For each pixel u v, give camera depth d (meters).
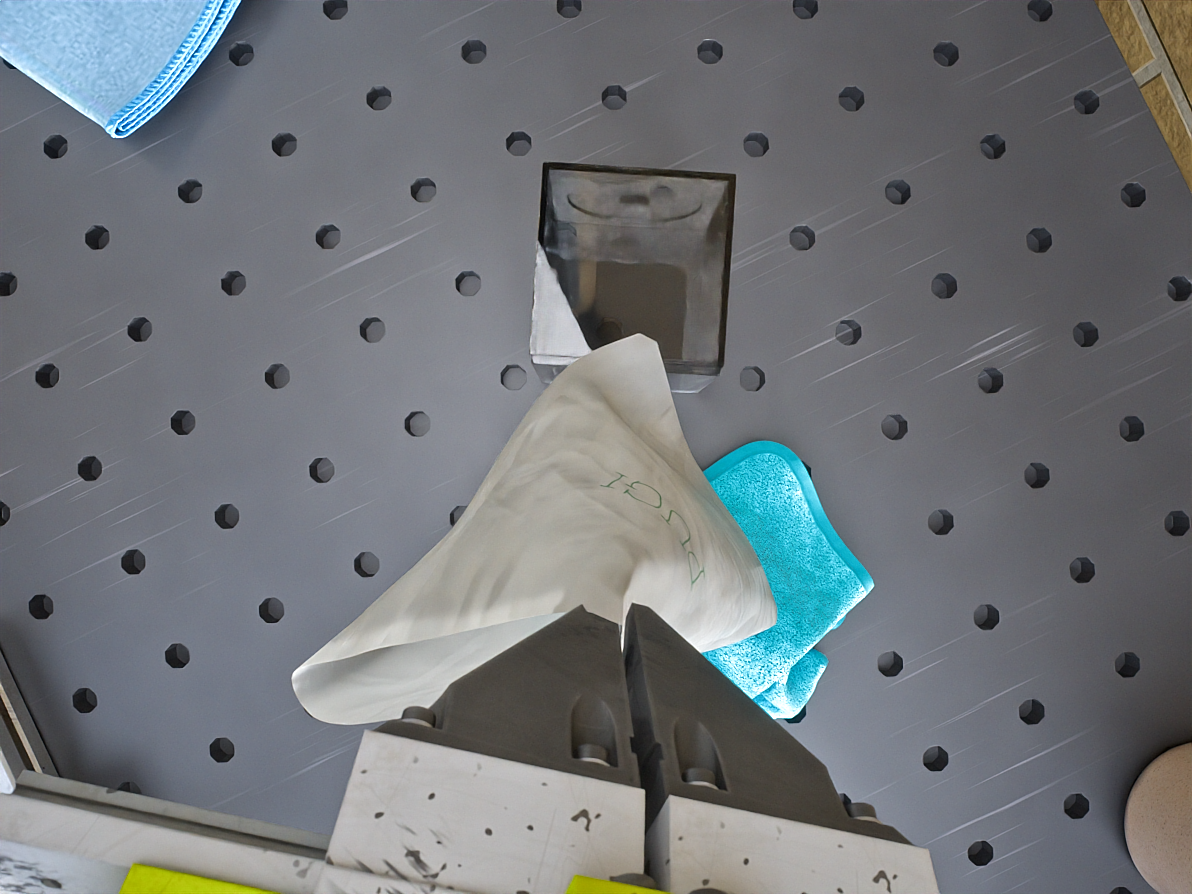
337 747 0.415
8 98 0.421
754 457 0.401
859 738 0.411
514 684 0.148
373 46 0.418
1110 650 0.409
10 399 0.419
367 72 0.418
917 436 0.412
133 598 0.417
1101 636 0.410
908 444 0.412
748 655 0.370
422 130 0.417
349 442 0.416
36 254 0.420
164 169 0.419
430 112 0.417
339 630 0.415
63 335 0.419
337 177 0.418
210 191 0.419
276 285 0.418
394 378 0.416
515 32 0.417
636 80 0.416
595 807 0.124
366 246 0.417
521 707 0.142
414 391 0.416
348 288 0.417
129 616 0.417
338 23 0.419
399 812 0.116
